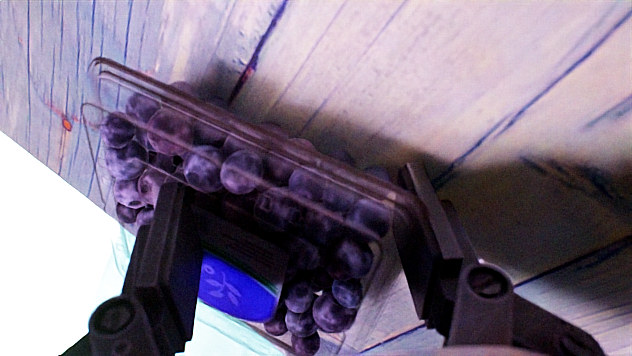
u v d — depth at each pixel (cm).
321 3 13.0
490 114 12.8
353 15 12.8
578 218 13.5
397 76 13.3
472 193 14.6
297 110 15.7
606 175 12.4
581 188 12.9
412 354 8.3
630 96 11.0
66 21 18.1
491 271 11.3
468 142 13.6
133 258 12.6
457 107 13.1
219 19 14.9
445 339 12.2
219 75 16.3
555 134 12.3
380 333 21.5
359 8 12.6
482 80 12.3
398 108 13.9
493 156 13.5
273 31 14.3
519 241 14.9
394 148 14.9
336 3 12.8
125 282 12.0
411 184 13.5
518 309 11.0
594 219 13.3
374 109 14.3
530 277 15.6
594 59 10.9
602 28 10.4
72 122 22.3
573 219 13.6
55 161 25.3
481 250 15.8
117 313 10.8
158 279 11.1
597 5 10.2
